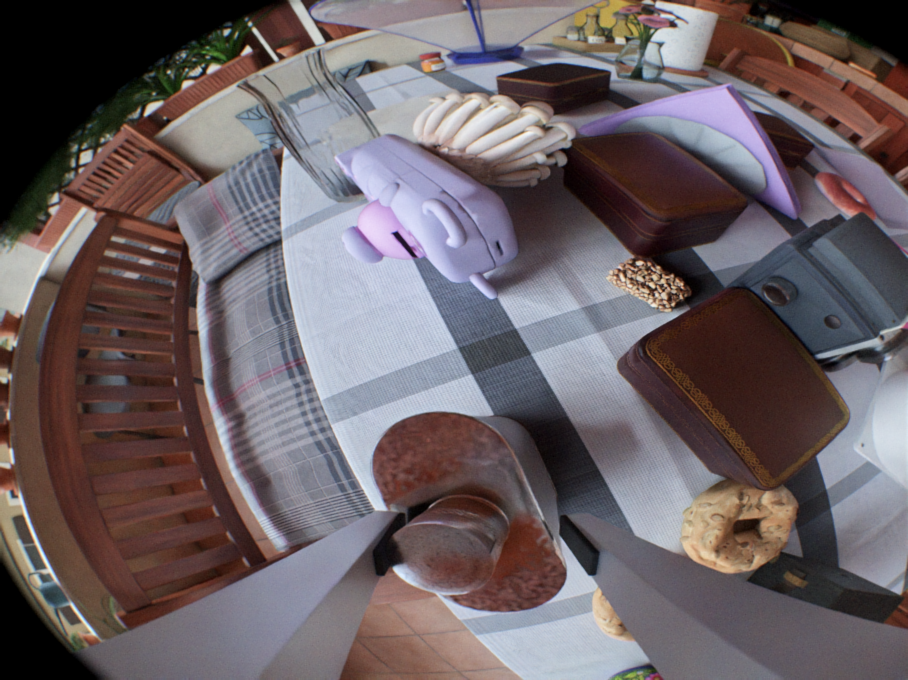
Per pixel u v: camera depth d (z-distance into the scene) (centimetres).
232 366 56.9
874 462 19.8
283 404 54.7
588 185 21.0
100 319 31.0
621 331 22.7
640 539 7.4
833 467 20.6
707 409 15.6
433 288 23.7
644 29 13.1
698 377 15.7
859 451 20.1
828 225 11.4
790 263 12.5
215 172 67.4
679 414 18.0
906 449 16.2
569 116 26.1
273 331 57.6
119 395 34.4
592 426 22.0
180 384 49.8
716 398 15.5
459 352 23.0
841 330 12.7
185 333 54.2
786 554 19.0
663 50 22.2
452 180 14.6
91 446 25.0
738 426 15.3
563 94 22.0
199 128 37.8
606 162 17.8
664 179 17.2
